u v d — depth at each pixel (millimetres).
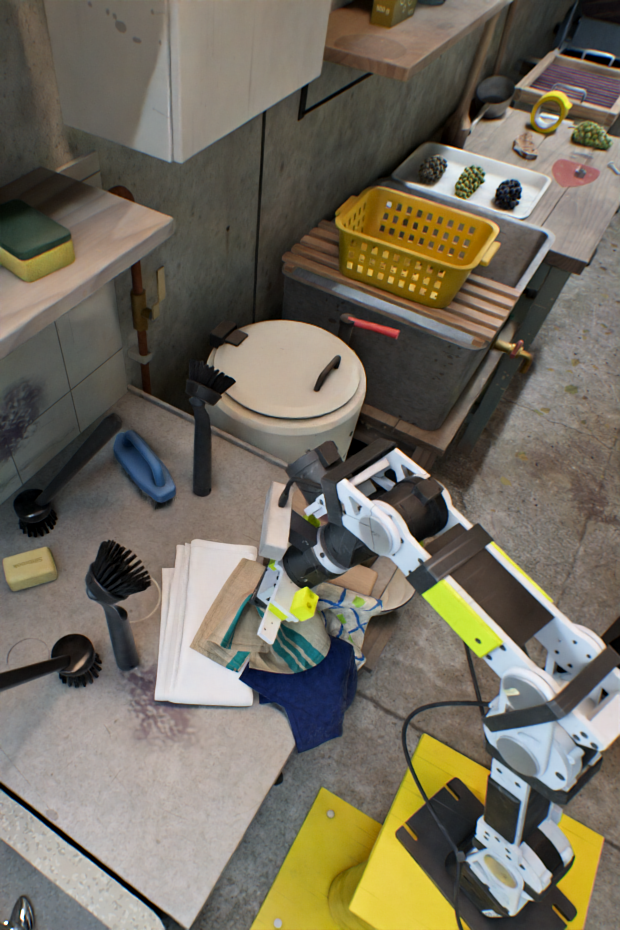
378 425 1550
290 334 1210
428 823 820
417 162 1878
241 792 755
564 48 2544
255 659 806
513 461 2275
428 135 2017
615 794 1600
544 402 2471
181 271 1139
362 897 776
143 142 705
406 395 1471
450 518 555
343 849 1486
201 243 1151
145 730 793
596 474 2255
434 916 767
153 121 679
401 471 591
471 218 1319
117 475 1039
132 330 1095
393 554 558
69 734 786
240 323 1470
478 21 1176
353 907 769
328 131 1379
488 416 2115
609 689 497
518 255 1643
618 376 2587
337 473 578
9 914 922
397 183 1691
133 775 761
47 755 770
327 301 1400
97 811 735
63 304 607
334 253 1426
